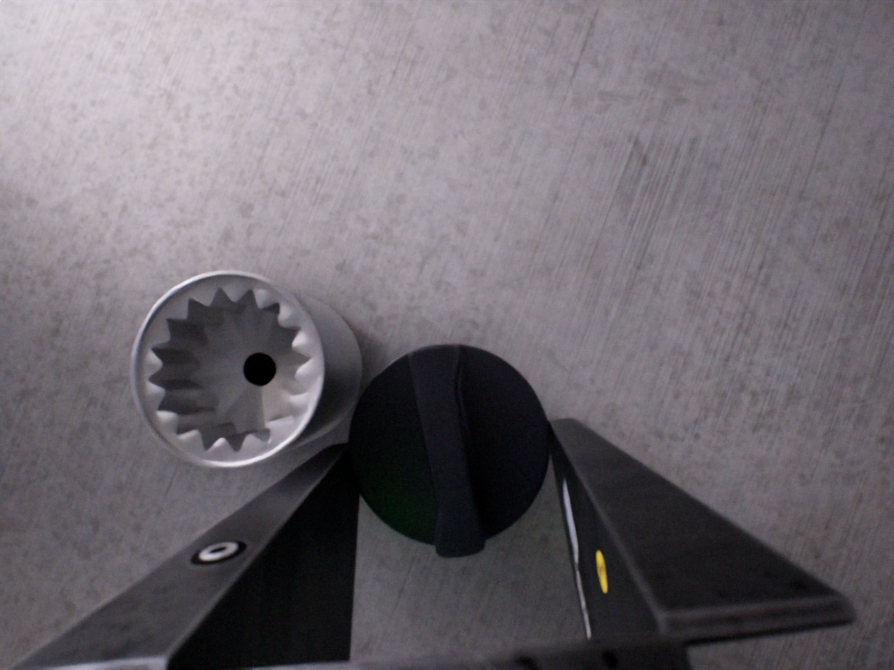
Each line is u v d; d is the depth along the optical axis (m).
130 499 0.180
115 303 0.183
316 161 0.183
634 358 0.176
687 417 0.175
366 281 0.180
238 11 0.186
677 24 0.181
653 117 0.180
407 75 0.183
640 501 0.091
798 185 0.177
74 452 0.181
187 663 0.066
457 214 0.180
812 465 0.173
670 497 0.091
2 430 0.182
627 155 0.179
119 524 0.179
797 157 0.178
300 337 0.135
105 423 0.181
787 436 0.174
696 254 0.177
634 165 0.179
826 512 0.172
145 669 0.062
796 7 0.180
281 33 0.185
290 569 0.101
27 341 0.183
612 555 0.082
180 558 0.091
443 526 0.135
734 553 0.071
